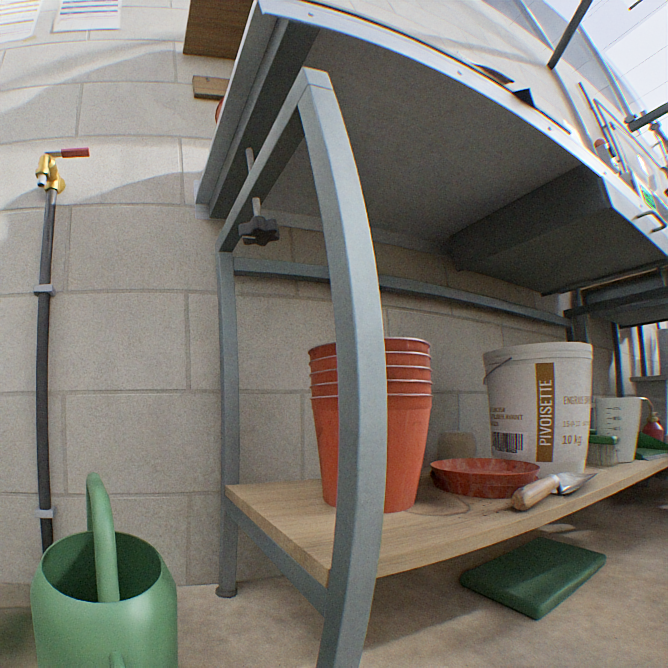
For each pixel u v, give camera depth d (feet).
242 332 2.320
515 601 1.265
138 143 2.299
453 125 1.121
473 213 1.819
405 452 1.256
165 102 2.316
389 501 1.288
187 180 2.315
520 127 0.941
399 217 2.125
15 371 2.236
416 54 0.769
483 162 1.295
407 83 0.975
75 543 1.302
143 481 2.273
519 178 1.294
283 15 0.737
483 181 1.453
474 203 1.702
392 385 1.240
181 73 2.329
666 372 2.551
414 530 1.059
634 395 2.711
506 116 0.921
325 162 0.799
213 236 2.318
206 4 1.779
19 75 2.252
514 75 2.673
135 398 2.277
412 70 0.898
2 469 2.224
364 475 0.773
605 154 2.609
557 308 2.555
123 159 2.291
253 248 2.333
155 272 2.293
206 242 2.315
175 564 2.278
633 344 2.729
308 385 2.341
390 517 1.239
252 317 2.325
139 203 2.293
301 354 2.341
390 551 0.925
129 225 2.288
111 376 2.270
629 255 1.154
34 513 2.118
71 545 1.291
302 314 2.346
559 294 2.564
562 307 2.564
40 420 2.137
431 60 0.774
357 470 0.776
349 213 0.781
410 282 2.210
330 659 0.788
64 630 0.744
